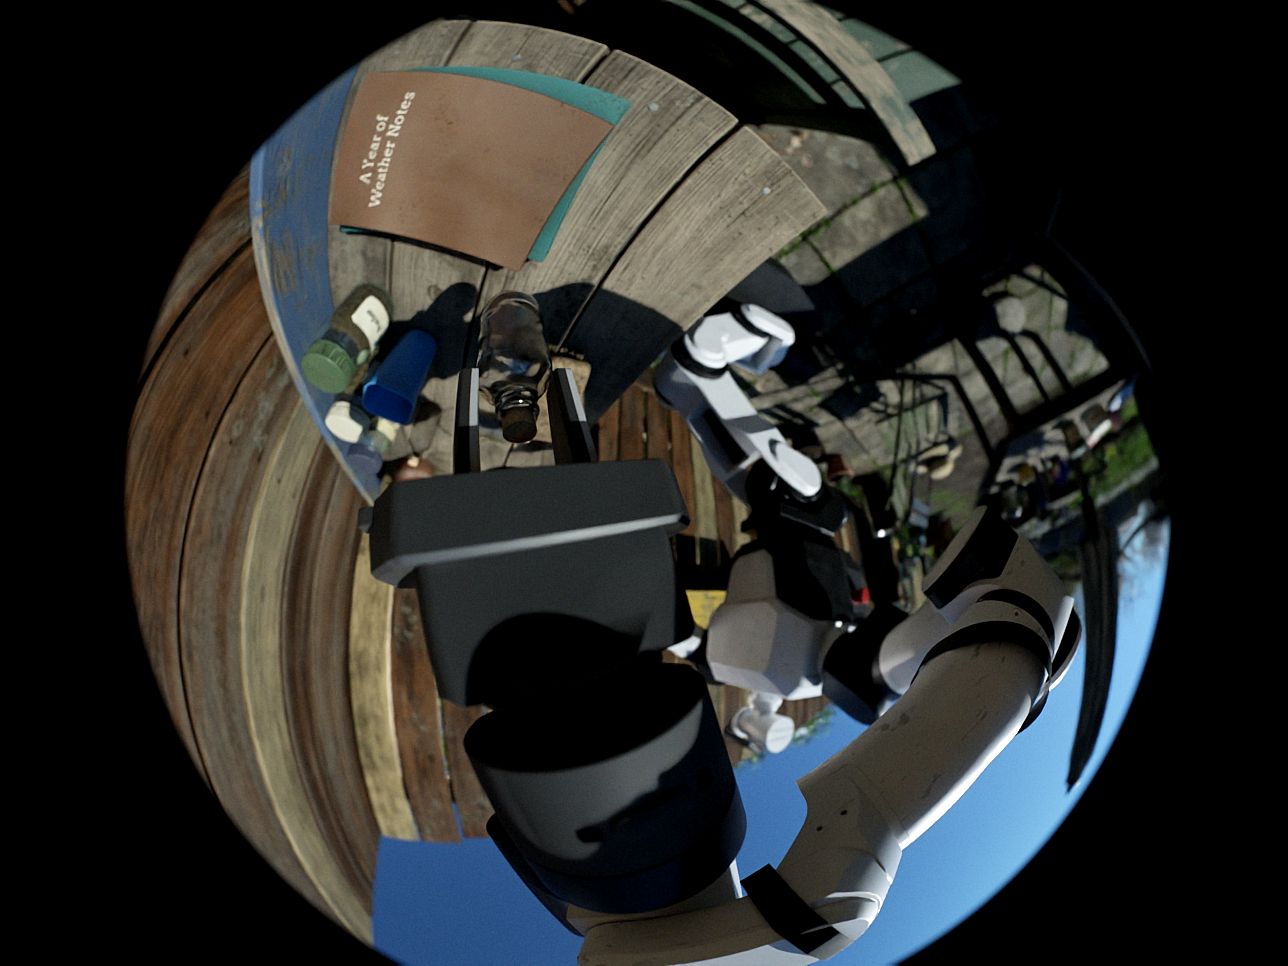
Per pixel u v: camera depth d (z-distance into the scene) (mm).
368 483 467
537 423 377
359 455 289
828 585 443
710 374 590
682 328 289
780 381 1392
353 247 118
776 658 378
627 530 94
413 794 342
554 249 195
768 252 194
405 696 459
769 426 588
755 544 558
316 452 275
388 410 248
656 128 96
